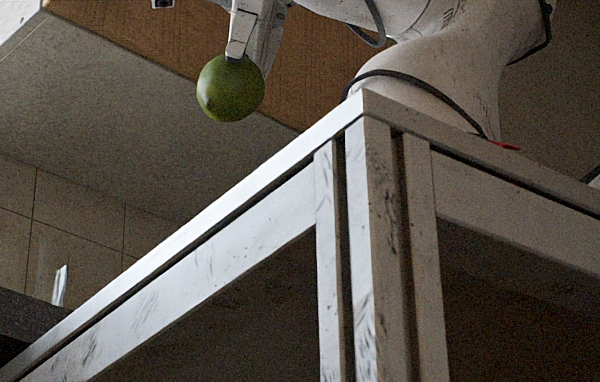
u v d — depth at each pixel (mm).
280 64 1779
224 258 662
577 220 660
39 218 1805
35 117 1732
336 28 1904
